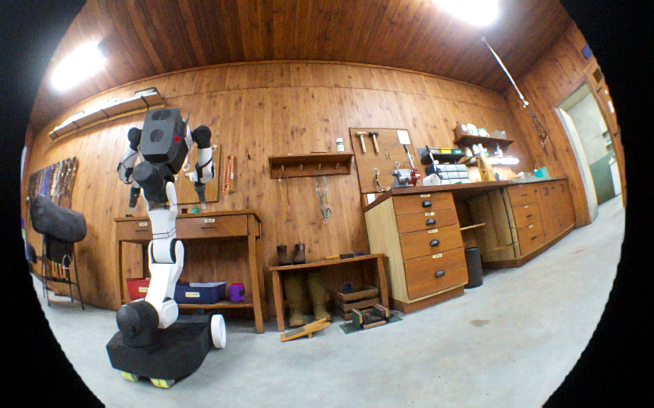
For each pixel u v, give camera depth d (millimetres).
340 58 2578
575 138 2046
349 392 560
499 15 1633
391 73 2741
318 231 1934
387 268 1597
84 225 1327
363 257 1506
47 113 1423
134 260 1553
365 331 1139
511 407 210
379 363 735
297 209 1964
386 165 2227
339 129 2294
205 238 1388
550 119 2296
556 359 251
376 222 1776
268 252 1810
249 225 1454
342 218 2005
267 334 1238
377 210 1742
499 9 1539
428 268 1358
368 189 2110
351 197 2080
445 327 927
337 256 1708
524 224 1639
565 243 1528
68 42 760
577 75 1403
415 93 2694
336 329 1246
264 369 765
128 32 1391
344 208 2036
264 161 2053
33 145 1366
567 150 2049
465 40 2191
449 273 1370
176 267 968
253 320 1576
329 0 1748
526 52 2102
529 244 1583
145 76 2111
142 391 392
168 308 748
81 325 691
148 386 445
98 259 1448
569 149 1995
